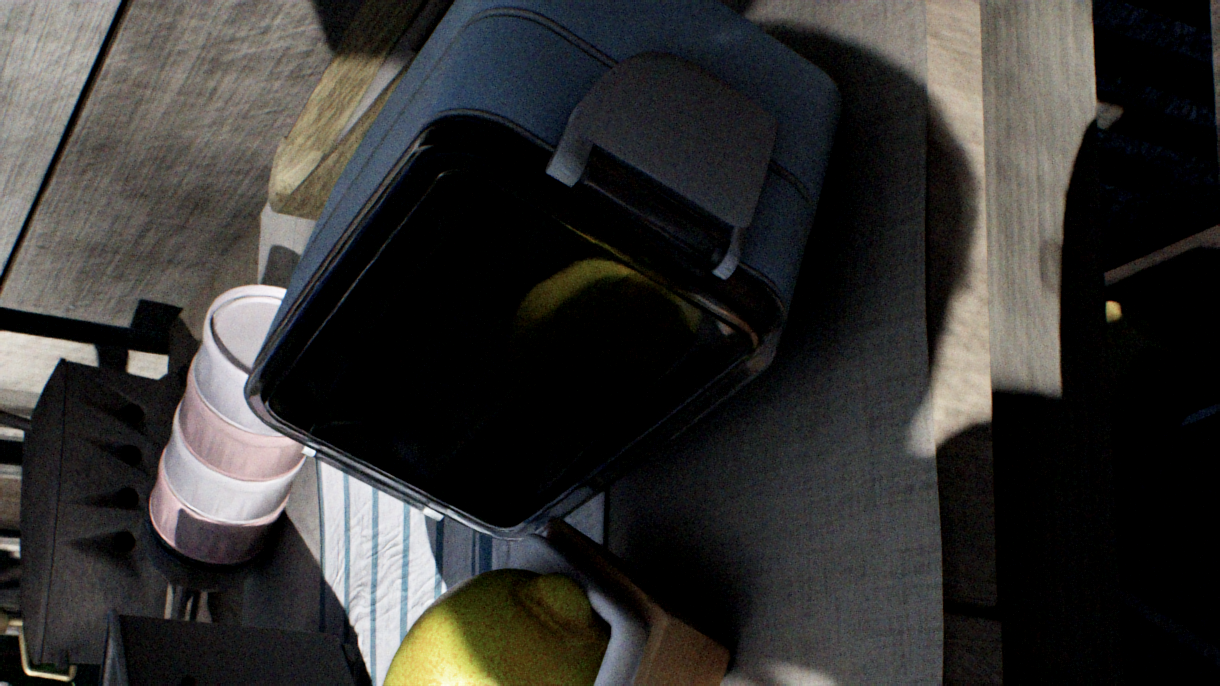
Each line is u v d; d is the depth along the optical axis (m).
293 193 0.952
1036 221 0.539
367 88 0.933
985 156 0.532
